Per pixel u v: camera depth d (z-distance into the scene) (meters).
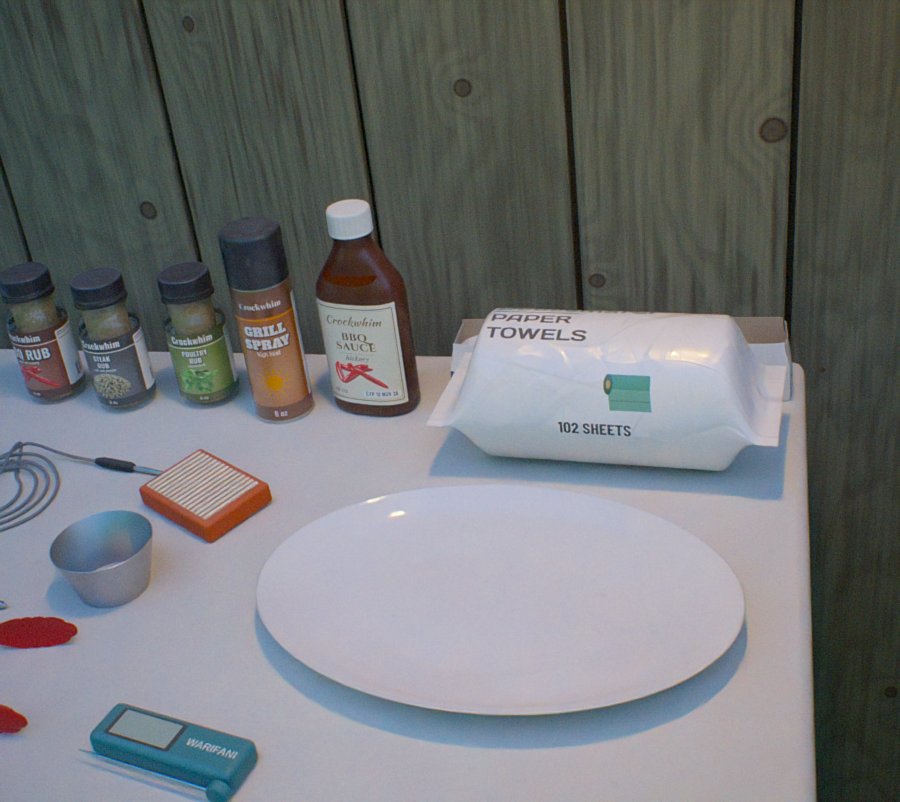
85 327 1.227
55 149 1.299
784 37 1.080
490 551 0.973
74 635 0.935
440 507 1.008
